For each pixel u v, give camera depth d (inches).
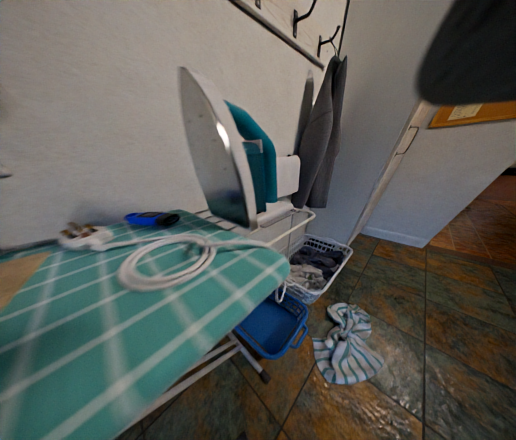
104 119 10.48
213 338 3.96
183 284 5.44
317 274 38.80
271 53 16.53
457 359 23.59
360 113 25.87
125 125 11.30
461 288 35.20
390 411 19.24
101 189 11.94
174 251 7.48
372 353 24.39
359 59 22.61
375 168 28.84
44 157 9.48
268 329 29.02
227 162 6.88
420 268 41.73
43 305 4.93
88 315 4.51
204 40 12.26
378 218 54.14
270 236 35.60
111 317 4.41
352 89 24.87
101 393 2.95
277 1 14.18
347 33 21.97
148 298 4.96
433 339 26.18
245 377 22.97
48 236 11.08
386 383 21.57
